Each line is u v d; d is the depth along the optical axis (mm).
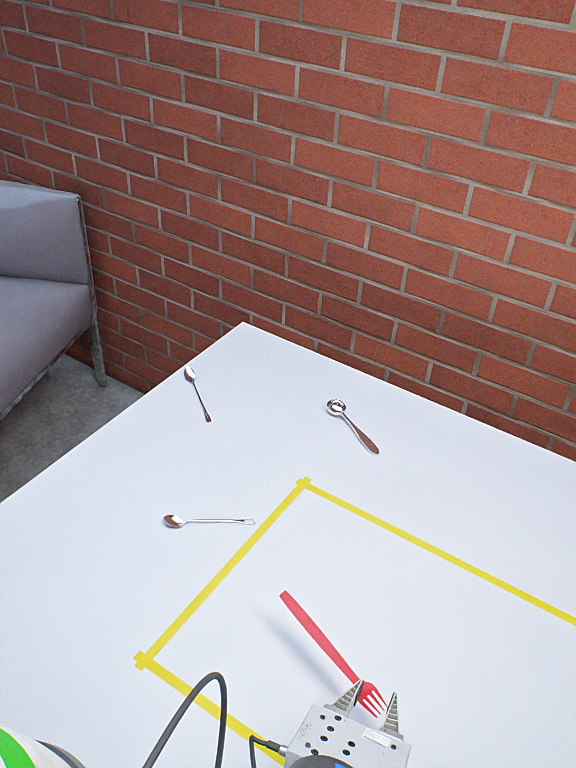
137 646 951
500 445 1303
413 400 1395
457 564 1084
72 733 857
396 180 1485
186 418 1319
